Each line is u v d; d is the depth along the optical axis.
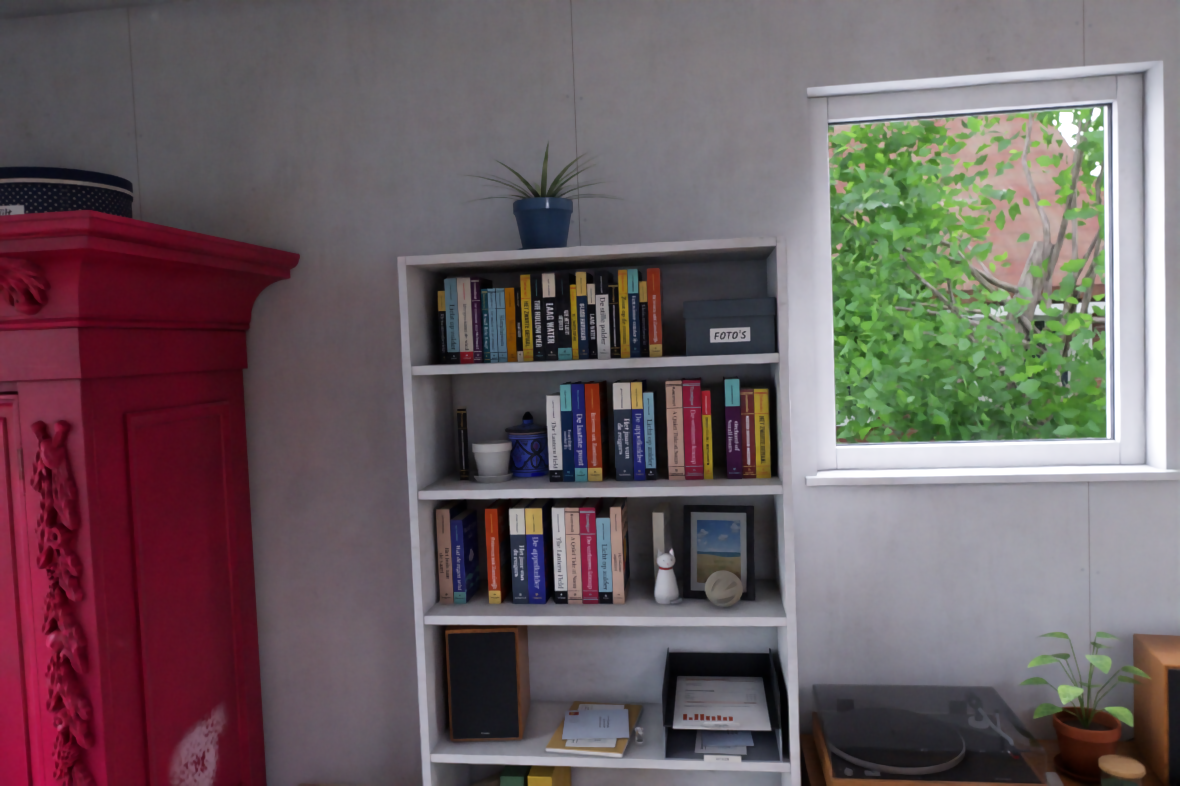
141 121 2.347
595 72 2.177
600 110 2.181
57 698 1.751
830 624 2.173
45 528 1.729
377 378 2.297
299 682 2.373
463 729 2.026
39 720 1.781
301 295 2.312
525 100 2.205
